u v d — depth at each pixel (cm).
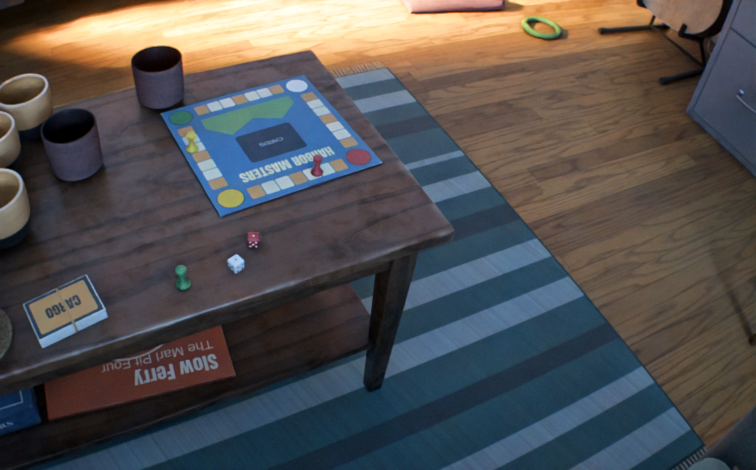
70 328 73.3
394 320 108.6
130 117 101.6
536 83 205.5
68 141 92.7
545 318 141.7
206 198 91.1
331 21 218.5
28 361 70.8
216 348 109.1
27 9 212.9
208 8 218.3
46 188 89.4
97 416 98.9
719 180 183.6
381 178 97.3
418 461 117.0
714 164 188.7
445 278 146.5
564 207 167.2
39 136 95.5
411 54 208.8
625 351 137.7
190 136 94.6
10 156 85.9
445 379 129.2
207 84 109.2
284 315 116.0
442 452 118.6
